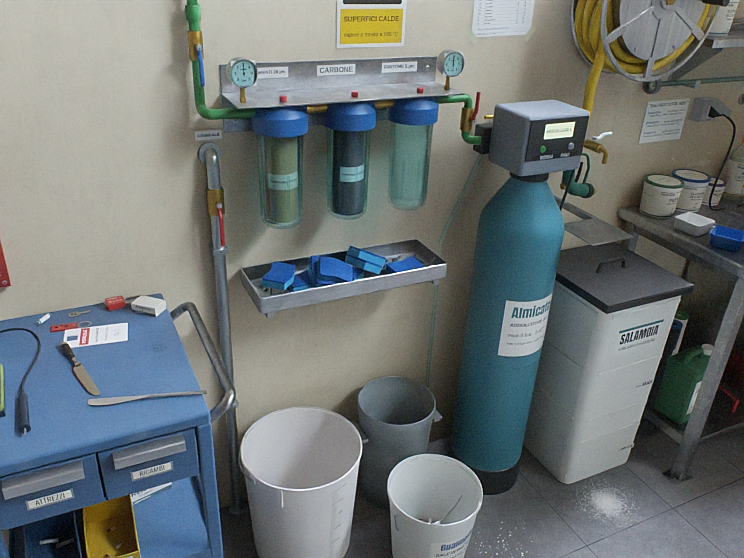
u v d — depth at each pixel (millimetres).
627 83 2220
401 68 1823
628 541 2206
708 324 2752
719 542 2219
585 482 2439
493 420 2210
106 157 1589
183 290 1834
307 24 1661
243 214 1813
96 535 1539
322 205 1910
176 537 1549
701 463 2556
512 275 1956
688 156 2520
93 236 1659
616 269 2247
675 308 2203
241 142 1720
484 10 1861
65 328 1568
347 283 1823
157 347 1522
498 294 2000
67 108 1505
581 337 2170
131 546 1516
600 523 2270
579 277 2181
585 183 2126
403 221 2063
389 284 1891
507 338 2056
